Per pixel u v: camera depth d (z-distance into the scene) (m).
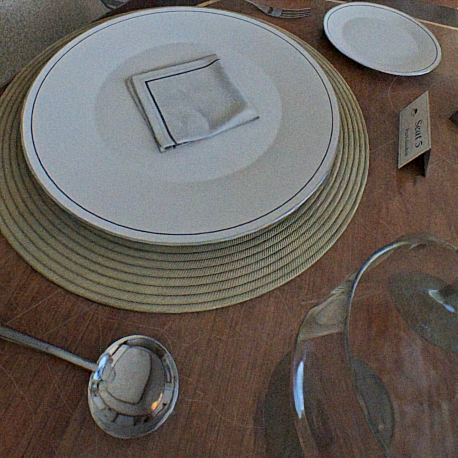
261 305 0.261
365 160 0.362
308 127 0.367
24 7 0.564
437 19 0.589
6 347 0.228
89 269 0.263
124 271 0.265
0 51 0.550
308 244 0.294
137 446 0.203
